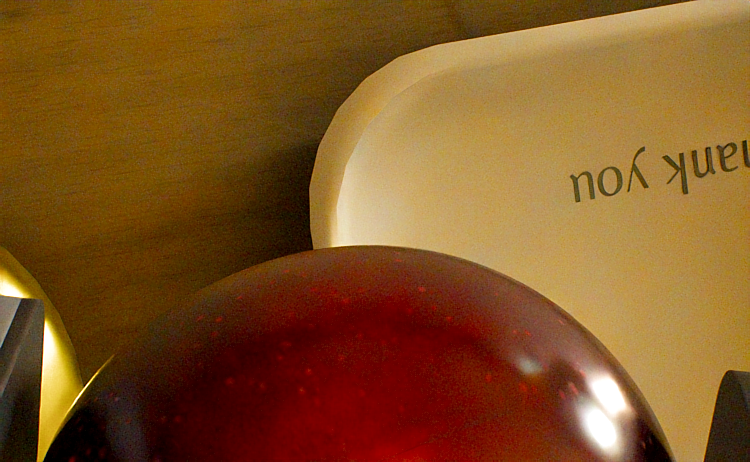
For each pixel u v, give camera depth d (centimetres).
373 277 16.6
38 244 36.1
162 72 36.5
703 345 40.5
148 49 36.4
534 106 38.2
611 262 39.6
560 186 39.0
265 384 15.7
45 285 36.2
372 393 15.6
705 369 40.6
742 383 17.1
